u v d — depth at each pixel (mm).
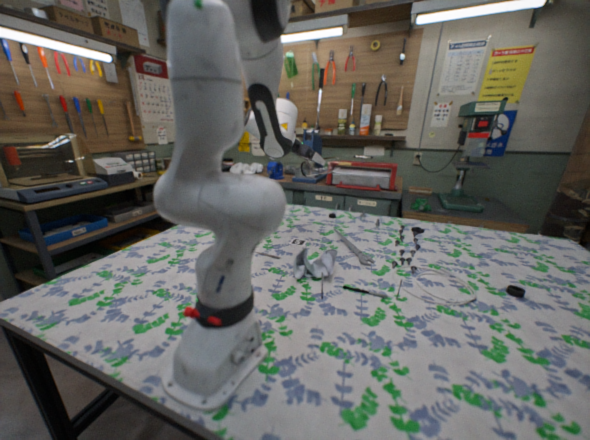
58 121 1628
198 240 1127
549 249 1059
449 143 1805
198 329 499
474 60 1622
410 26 1692
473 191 1835
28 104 1493
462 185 1678
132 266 915
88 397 1244
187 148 399
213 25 347
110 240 1928
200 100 368
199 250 1036
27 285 1625
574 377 520
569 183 1305
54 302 728
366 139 2012
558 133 1576
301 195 1786
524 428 432
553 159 1620
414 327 643
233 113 394
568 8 1409
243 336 514
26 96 1481
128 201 2015
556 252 1034
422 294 770
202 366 462
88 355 561
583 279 853
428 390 490
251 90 612
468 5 1390
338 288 798
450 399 475
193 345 484
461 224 1422
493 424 437
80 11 1678
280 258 978
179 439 1077
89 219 1711
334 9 1633
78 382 1316
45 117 1568
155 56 2189
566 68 1482
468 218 1400
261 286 807
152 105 2228
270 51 555
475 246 1082
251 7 387
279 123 706
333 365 540
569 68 1478
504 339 610
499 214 1449
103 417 1159
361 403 466
